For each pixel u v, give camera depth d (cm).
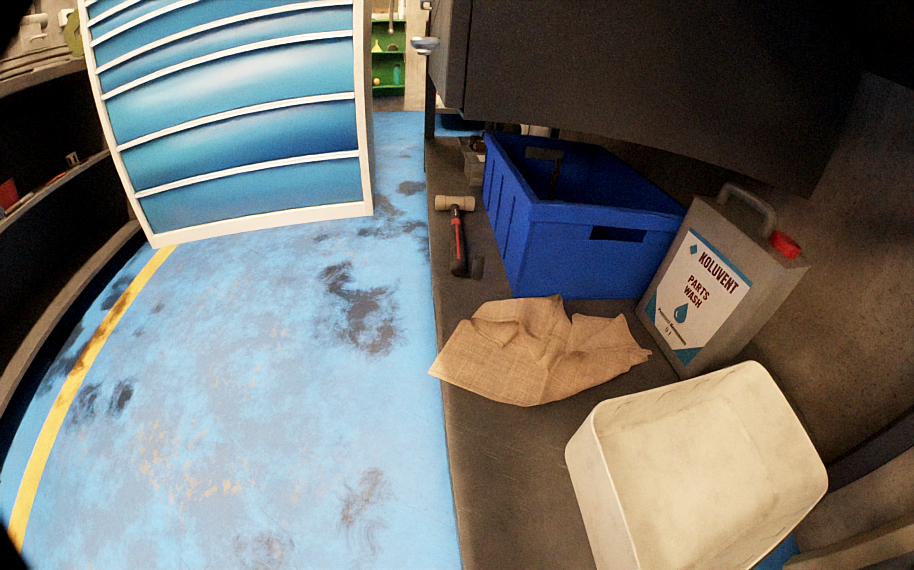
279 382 54.6
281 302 71.5
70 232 61.7
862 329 26.2
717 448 32.5
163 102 56.0
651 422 36.4
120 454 32.0
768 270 26.8
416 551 35.6
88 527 17.9
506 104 21.6
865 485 18.8
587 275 51.1
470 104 21.3
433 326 71.0
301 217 100.2
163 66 48.8
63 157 50.4
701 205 36.2
